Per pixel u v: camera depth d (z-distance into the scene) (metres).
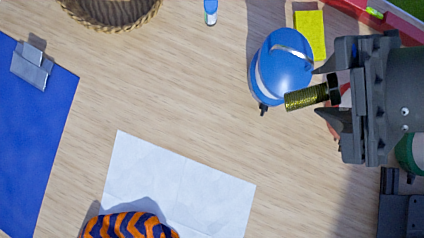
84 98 0.689
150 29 0.693
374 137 0.249
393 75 0.253
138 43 0.692
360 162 0.258
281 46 0.469
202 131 0.687
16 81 0.687
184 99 0.689
